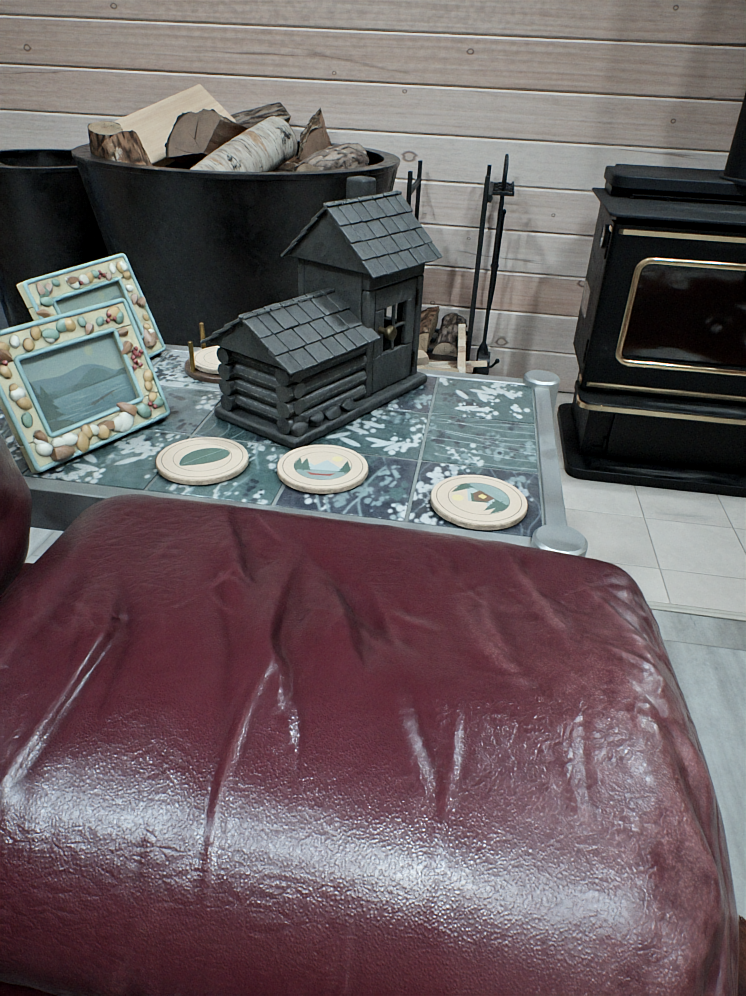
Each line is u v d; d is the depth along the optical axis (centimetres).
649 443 181.7
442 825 37.7
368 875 36.4
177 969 36.2
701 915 35.8
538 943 34.7
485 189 178.0
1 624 48.2
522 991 34.2
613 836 37.3
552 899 35.6
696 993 34.4
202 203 144.3
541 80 188.8
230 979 35.8
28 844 38.1
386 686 43.8
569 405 215.2
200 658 45.1
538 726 41.8
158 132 177.3
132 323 83.5
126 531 57.3
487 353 204.3
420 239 90.2
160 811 38.4
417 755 40.3
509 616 51.3
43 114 213.0
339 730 41.4
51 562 54.8
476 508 71.2
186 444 80.4
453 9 183.8
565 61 185.8
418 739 41.1
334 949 35.4
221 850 37.2
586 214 203.9
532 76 188.7
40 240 187.0
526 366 229.9
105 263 98.2
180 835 37.7
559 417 209.2
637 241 149.4
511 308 221.0
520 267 214.3
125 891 36.9
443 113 196.4
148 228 151.0
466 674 45.1
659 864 36.6
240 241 149.8
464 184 205.1
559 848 36.9
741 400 163.1
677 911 35.4
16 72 208.1
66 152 211.3
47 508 73.6
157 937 36.3
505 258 213.6
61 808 38.8
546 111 192.3
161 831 37.9
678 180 159.7
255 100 202.1
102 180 150.2
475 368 213.4
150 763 40.1
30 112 213.6
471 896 35.8
